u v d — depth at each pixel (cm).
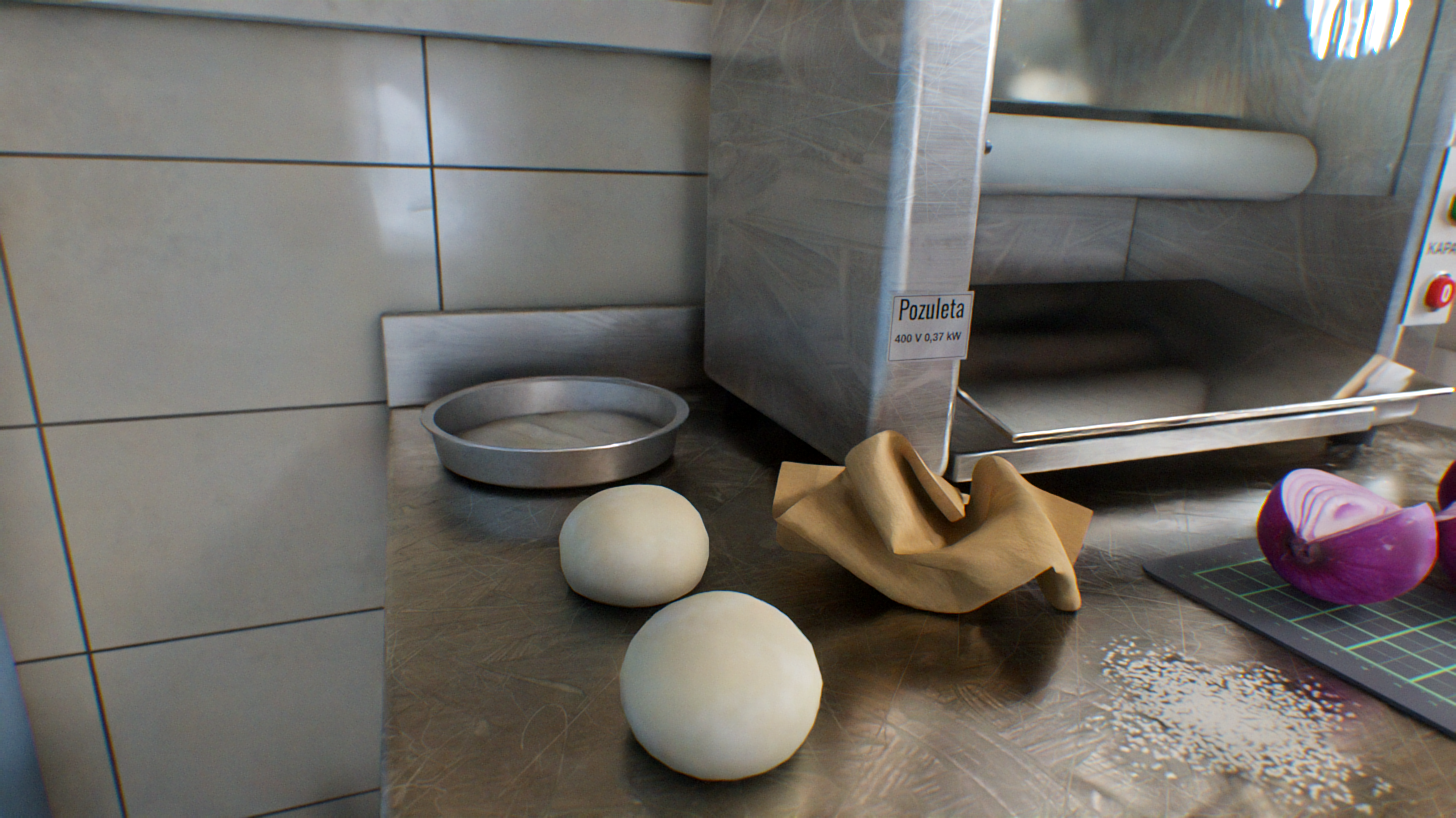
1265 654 36.4
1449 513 42.1
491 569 41.9
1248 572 43.6
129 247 61.0
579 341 73.5
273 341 66.3
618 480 53.9
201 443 66.5
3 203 57.6
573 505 50.2
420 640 35.4
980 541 36.6
